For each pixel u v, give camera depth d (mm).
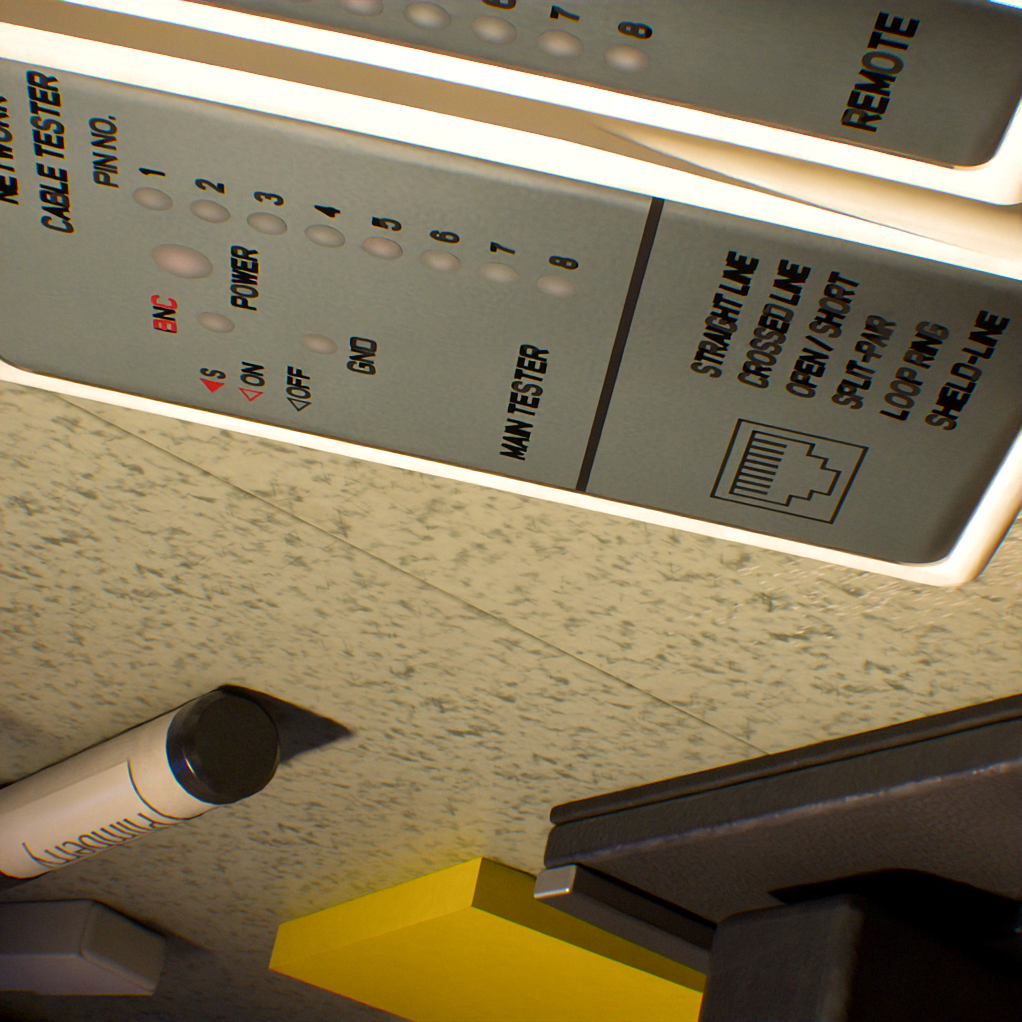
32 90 222
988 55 192
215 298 247
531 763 416
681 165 214
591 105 208
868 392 239
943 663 353
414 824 452
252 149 223
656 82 204
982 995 398
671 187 216
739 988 397
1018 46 191
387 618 376
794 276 224
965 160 204
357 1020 575
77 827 439
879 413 242
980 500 253
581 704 390
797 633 354
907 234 215
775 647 359
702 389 244
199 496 353
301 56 214
